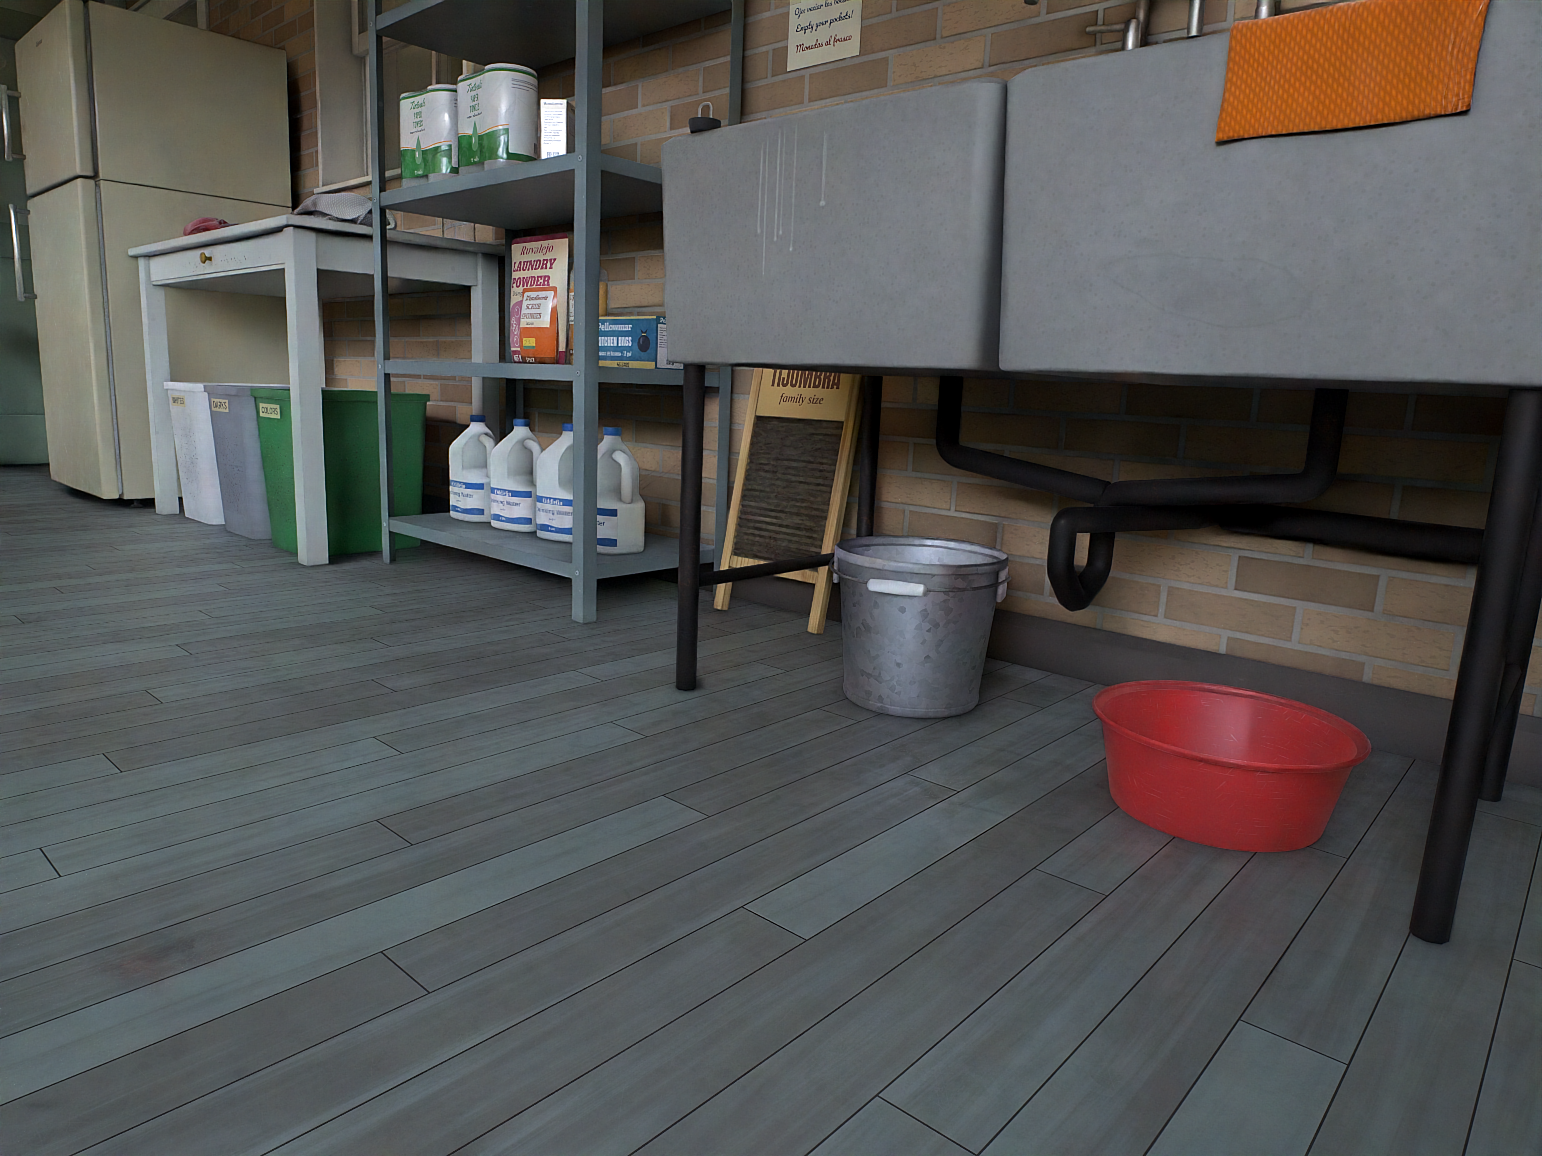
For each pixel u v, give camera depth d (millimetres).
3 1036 716
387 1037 741
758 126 1327
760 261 1362
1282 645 1544
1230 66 927
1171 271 998
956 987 837
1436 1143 671
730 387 2249
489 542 2255
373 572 2456
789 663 1805
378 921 899
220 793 1151
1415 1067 751
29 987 775
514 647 1832
